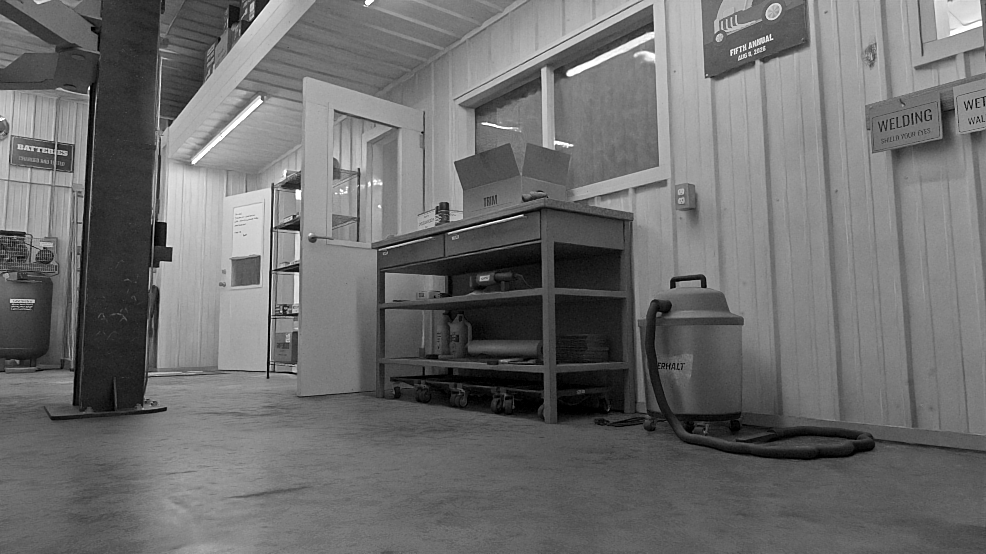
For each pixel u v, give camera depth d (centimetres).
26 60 351.6
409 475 168.5
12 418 300.0
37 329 758.5
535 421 271.6
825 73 239.8
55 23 295.0
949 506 133.5
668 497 143.2
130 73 334.7
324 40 438.3
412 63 477.1
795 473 166.3
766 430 240.2
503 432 241.6
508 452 200.2
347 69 486.5
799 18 246.7
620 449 203.5
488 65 409.2
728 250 268.1
